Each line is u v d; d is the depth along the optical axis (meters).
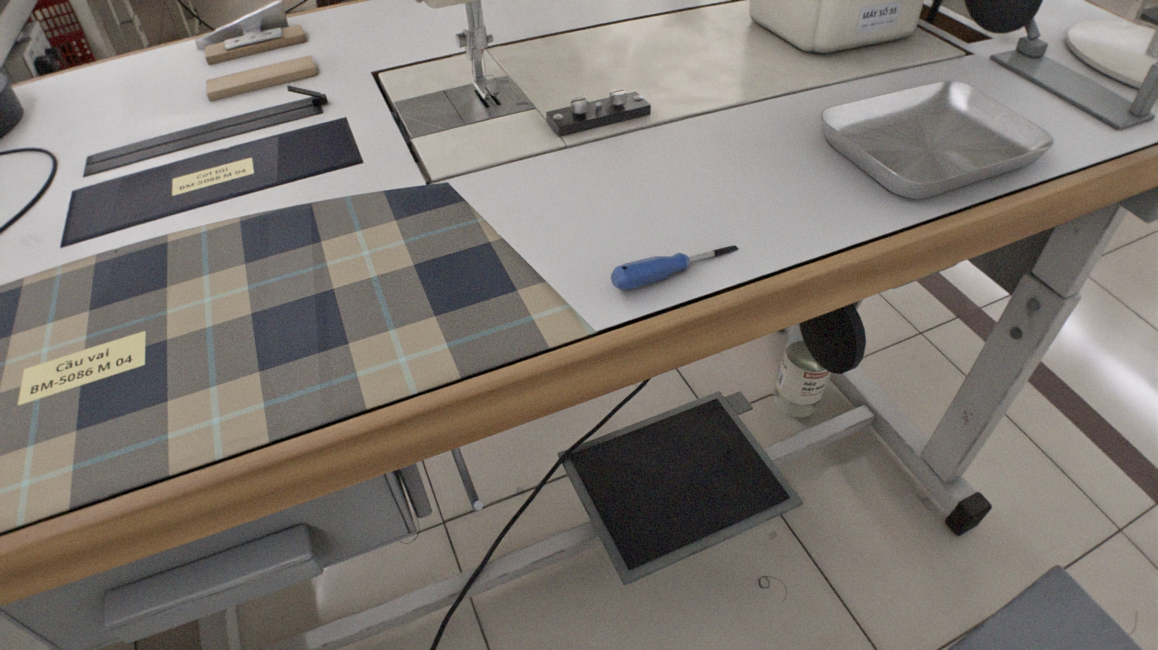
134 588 0.315
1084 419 1.191
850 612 0.971
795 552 1.041
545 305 0.353
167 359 0.334
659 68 0.545
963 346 1.327
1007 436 1.173
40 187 0.457
